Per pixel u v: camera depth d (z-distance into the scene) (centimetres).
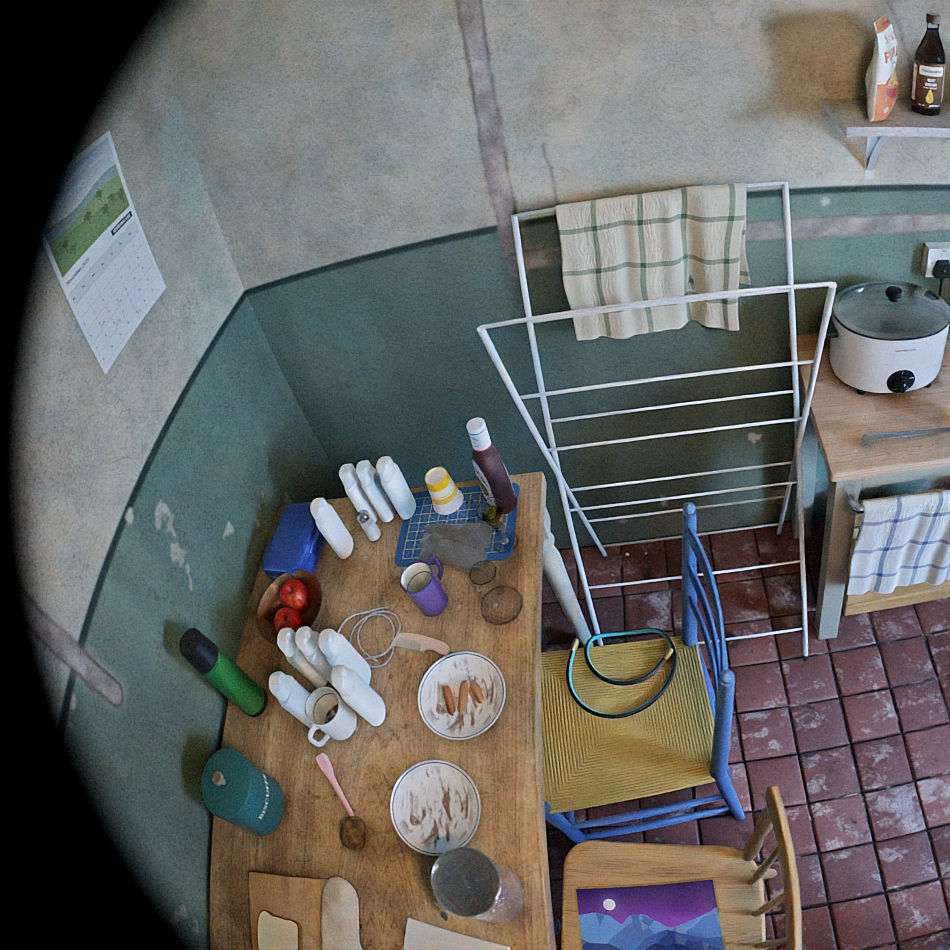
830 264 170.4
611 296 155.0
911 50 130.2
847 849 165.1
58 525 65.6
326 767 102.0
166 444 103.5
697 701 150.5
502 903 83.2
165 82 86.8
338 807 98.6
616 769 138.8
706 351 184.4
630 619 216.2
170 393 105.6
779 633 212.9
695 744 143.7
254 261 133.1
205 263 117.9
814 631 213.3
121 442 87.2
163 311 101.9
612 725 146.3
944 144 148.9
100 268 77.1
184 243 107.9
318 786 100.8
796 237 163.2
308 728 109.0
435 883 81.6
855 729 190.2
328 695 110.0
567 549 235.6
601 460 207.3
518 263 141.3
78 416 73.4
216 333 124.8
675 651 158.3
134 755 73.6
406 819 98.3
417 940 82.9
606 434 200.0
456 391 178.2
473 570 137.9
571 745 142.2
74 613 66.6
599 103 129.8
